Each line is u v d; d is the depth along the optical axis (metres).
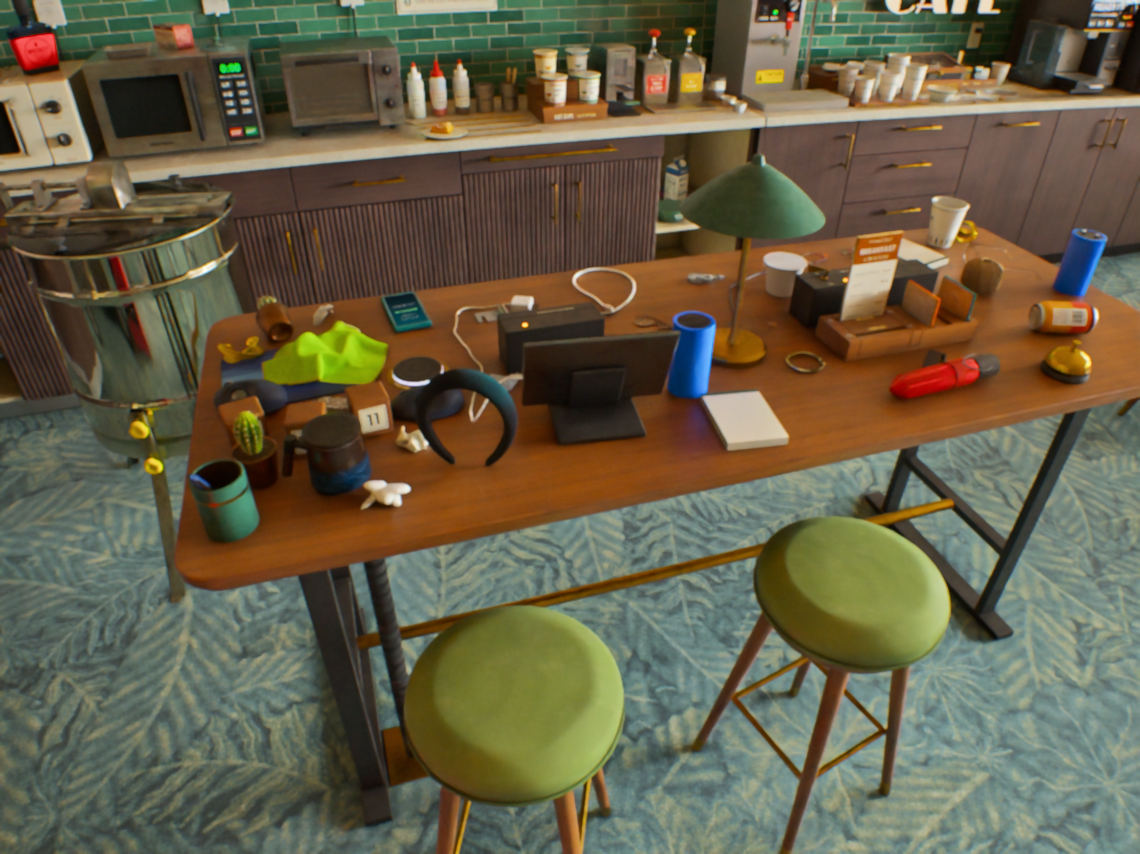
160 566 2.260
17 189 1.867
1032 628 2.078
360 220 2.803
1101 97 3.476
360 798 1.688
